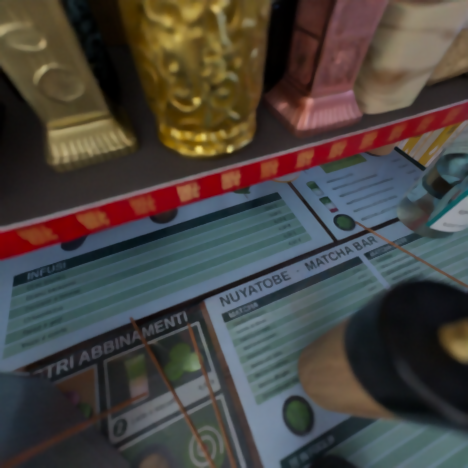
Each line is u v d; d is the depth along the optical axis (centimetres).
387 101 21.0
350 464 16.4
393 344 9.5
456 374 8.9
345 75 18.4
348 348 12.6
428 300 10.5
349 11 15.2
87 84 15.1
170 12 11.0
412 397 9.1
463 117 25.2
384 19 18.0
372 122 21.2
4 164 17.7
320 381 16.9
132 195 16.1
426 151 51.2
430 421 9.5
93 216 16.2
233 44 12.4
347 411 16.2
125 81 25.6
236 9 11.4
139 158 18.2
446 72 22.9
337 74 18.1
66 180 16.7
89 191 16.1
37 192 16.1
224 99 14.4
